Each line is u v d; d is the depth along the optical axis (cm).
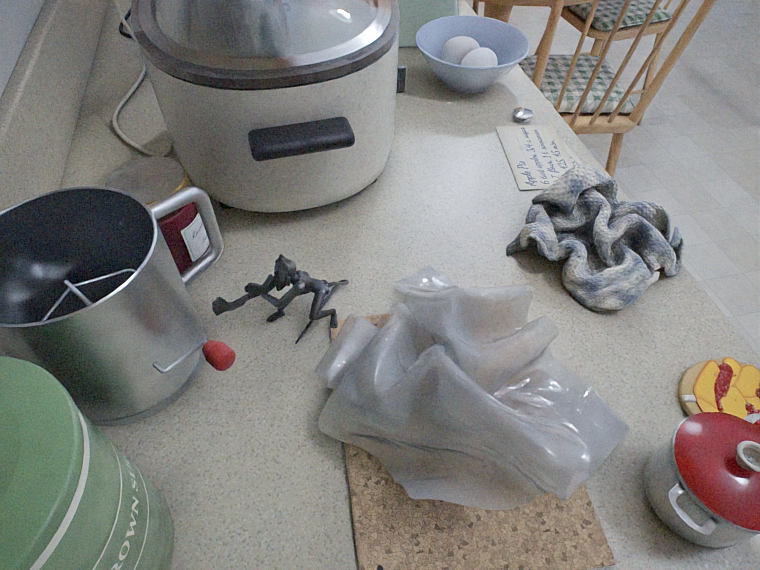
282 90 41.5
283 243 51.9
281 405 40.4
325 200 51.9
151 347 35.3
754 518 29.3
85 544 23.3
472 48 70.6
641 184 201.3
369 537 34.0
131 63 75.4
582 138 221.1
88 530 23.4
